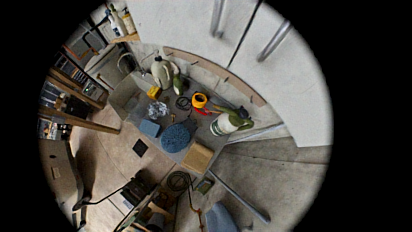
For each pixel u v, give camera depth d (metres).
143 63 0.703
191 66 0.440
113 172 1.264
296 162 0.146
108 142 1.411
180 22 0.069
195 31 0.079
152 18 0.067
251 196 0.288
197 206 0.632
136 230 0.302
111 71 0.565
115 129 1.358
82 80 1.670
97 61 0.349
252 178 0.384
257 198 0.242
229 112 0.296
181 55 0.373
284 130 0.273
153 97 0.577
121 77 0.738
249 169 0.469
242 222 0.189
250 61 0.075
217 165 0.999
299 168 0.116
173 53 0.384
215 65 0.319
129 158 1.352
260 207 0.184
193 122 0.525
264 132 0.378
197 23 0.063
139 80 0.791
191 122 0.525
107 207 0.985
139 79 0.762
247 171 0.474
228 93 0.448
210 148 0.518
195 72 0.471
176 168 1.331
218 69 0.330
